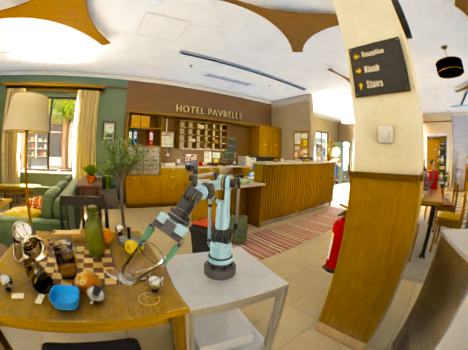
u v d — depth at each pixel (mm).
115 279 636
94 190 2254
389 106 783
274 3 1926
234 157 5881
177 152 5124
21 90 3110
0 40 1828
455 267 319
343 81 4019
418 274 1125
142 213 3924
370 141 891
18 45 2180
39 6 1431
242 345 815
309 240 2663
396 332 623
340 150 8057
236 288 795
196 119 5090
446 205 1714
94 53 3137
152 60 3698
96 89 3991
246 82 4912
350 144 8436
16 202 3055
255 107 6339
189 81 5005
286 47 2975
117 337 893
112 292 557
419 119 643
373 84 845
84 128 3904
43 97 1092
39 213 1628
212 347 750
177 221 578
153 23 2428
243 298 717
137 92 4641
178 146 4910
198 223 2107
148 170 4390
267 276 885
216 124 5447
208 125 5489
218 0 1973
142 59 3623
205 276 900
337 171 7930
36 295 401
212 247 919
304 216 3870
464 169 3458
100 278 624
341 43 2496
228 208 938
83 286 506
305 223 3424
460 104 2957
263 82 4831
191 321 636
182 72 4388
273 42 2872
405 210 673
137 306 510
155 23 2433
